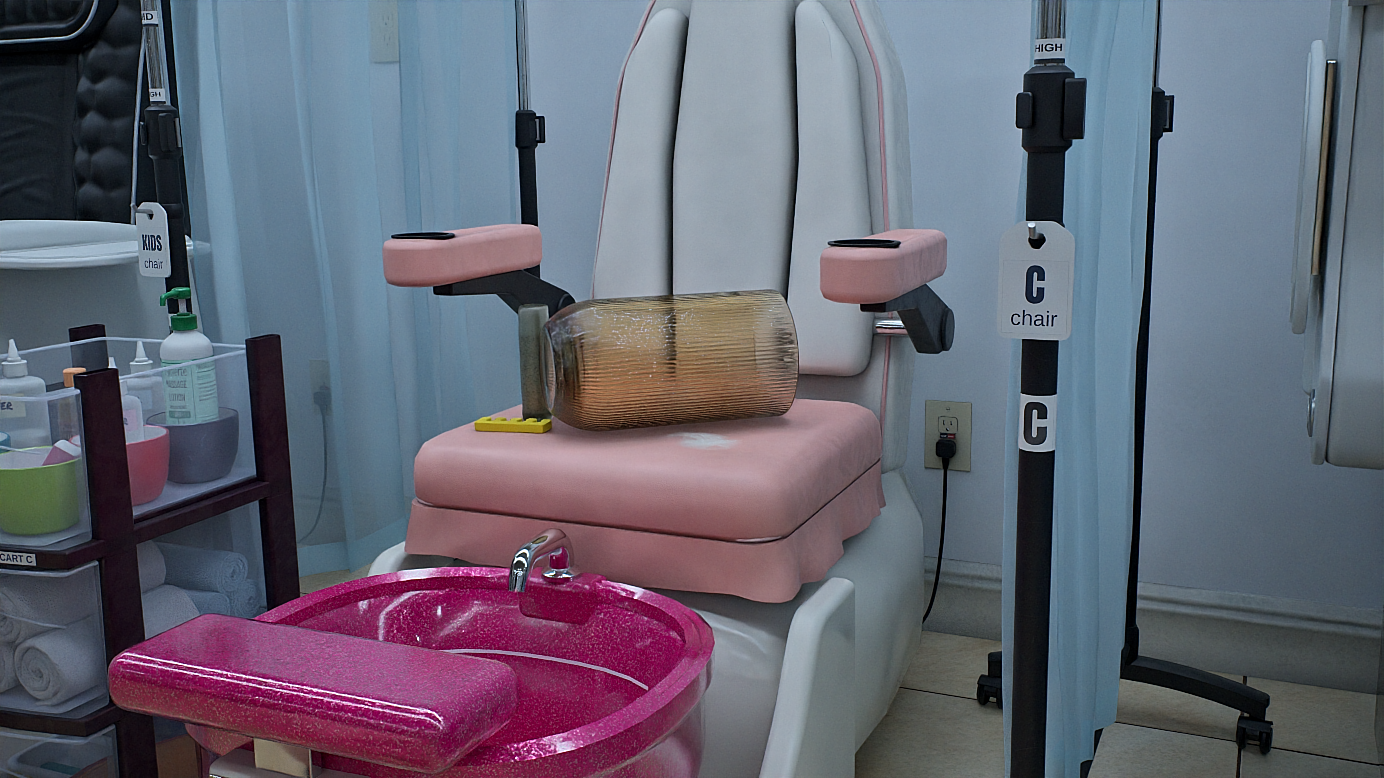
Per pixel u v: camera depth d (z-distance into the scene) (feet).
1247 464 6.845
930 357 7.438
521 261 6.105
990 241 7.184
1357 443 4.738
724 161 6.126
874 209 6.001
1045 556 3.832
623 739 3.673
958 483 7.502
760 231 6.068
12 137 7.729
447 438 5.300
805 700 4.536
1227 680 6.223
